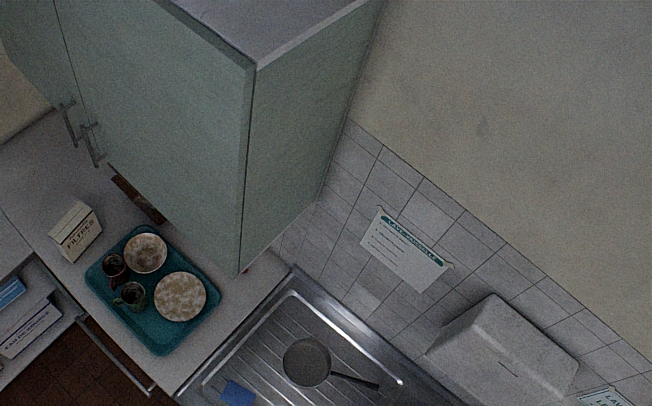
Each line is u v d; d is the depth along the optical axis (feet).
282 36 1.913
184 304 5.137
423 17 2.399
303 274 5.501
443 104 2.703
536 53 2.135
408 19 2.465
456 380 4.074
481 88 2.467
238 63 1.802
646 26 1.723
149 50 2.170
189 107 2.282
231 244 3.174
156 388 7.313
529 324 3.441
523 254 3.075
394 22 2.535
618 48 1.862
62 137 5.786
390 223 3.788
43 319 6.647
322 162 3.588
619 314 2.839
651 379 2.995
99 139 3.682
